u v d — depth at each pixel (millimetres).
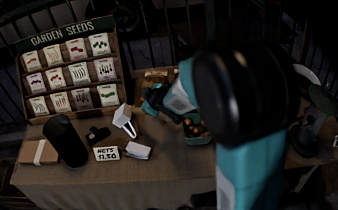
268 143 184
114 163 868
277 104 155
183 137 845
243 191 210
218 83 170
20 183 940
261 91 153
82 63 932
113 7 2359
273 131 182
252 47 165
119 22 2489
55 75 985
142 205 957
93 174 866
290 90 149
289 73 146
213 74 173
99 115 1014
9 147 2192
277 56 151
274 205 220
